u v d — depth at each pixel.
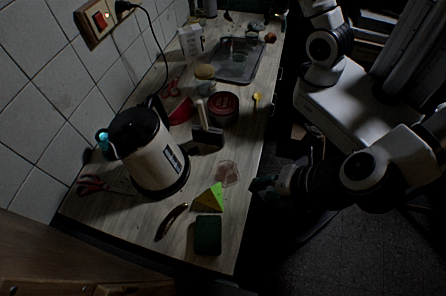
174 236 0.526
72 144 0.580
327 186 0.252
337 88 0.580
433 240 1.237
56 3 0.419
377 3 0.904
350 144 0.516
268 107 0.748
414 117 0.522
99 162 0.645
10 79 0.370
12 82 0.375
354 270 1.187
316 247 1.274
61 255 0.236
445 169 0.404
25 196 0.454
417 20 0.426
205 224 0.511
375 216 1.356
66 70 0.504
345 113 0.530
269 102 0.761
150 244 0.516
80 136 0.604
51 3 0.407
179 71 0.855
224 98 0.677
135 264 0.473
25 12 0.358
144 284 0.281
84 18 0.484
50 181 0.524
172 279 0.454
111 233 0.530
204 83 0.805
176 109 0.682
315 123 0.597
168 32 0.955
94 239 0.520
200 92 0.784
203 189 0.593
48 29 0.422
